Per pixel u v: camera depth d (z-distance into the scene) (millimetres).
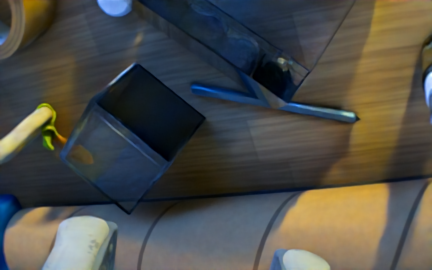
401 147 419
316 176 461
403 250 358
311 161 455
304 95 428
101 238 114
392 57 386
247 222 420
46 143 521
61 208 540
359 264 373
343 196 400
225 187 501
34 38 469
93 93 502
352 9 380
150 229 458
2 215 595
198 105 468
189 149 494
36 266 517
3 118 565
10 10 490
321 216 394
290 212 409
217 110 464
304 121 439
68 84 508
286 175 471
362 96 410
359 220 378
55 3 466
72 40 481
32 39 466
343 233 380
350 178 450
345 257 377
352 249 374
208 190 510
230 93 442
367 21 380
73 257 106
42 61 506
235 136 470
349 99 416
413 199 368
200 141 486
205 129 477
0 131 577
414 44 375
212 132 476
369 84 404
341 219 385
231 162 485
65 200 591
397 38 378
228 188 501
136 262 459
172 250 442
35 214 542
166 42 448
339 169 449
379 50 388
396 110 405
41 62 507
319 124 436
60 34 483
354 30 387
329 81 415
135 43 459
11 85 536
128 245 463
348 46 395
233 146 476
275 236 404
